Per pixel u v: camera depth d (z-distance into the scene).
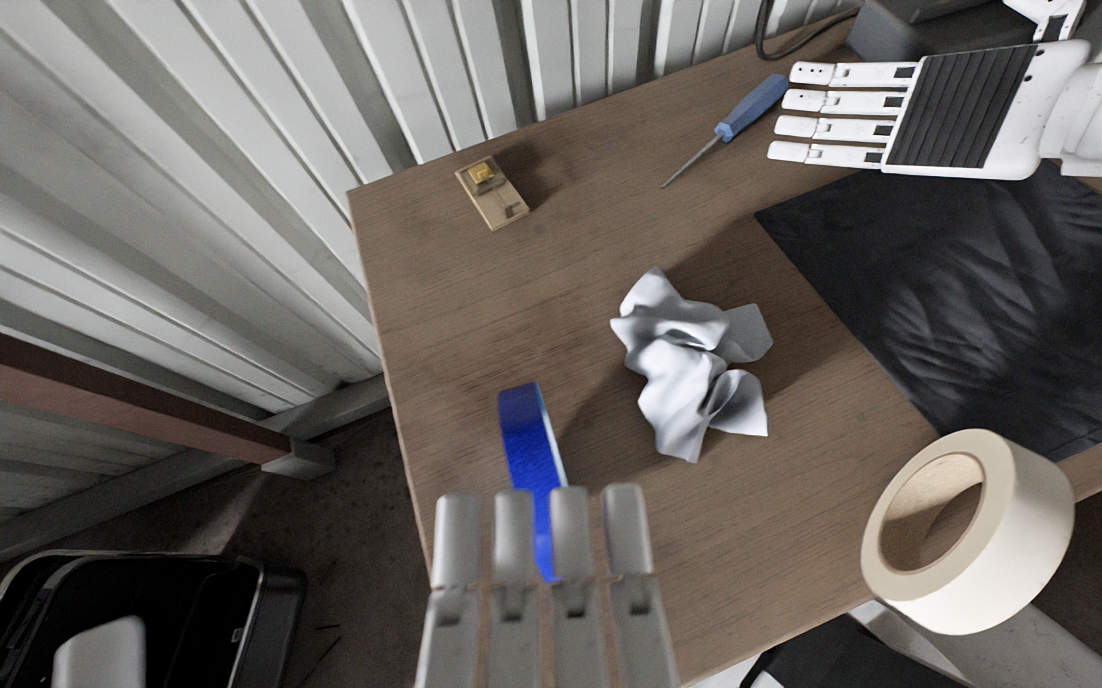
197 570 0.923
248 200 0.565
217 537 1.068
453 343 0.392
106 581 0.761
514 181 0.475
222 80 0.444
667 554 0.299
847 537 0.291
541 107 0.610
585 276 0.409
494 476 0.335
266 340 0.815
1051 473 0.205
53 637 0.689
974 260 0.372
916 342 0.345
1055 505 0.193
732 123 0.448
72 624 0.713
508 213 0.436
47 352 0.548
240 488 1.118
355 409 0.998
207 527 1.082
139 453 0.947
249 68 0.444
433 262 0.437
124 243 0.571
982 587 0.194
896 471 0.306
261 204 0.585
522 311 0.399
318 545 1.034
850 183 0.423
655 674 0.121
